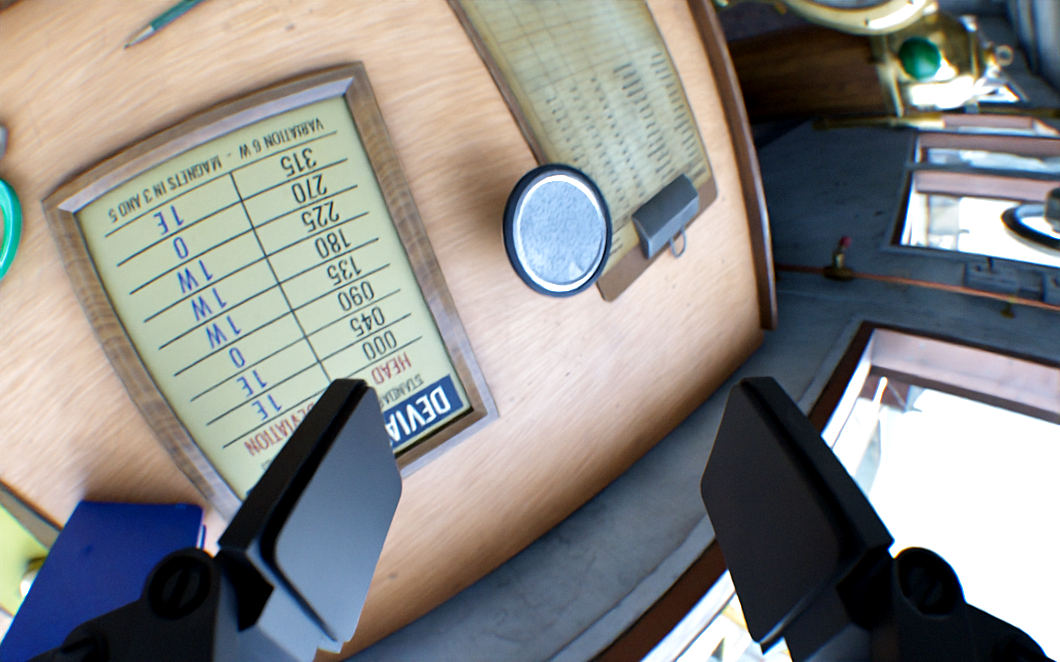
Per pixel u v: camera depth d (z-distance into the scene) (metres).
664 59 0.325
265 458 0.211
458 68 0.230
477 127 0.247
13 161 0.095
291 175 0.190
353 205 0.213
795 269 0.706
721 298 0.457
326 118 0.192
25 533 0.116
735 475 0.062
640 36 0.303
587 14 0.268
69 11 0.087
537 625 0.278
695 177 0.379
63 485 0.139
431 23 0.211
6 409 0.114
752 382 0.061
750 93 1.507
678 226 0.365
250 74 0.165
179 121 0.151
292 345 0.210
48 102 0.099
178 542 0.155
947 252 0.537
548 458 0.344
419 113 0.224
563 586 0.307
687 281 0.408
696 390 0.463
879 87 1.016
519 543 0.348
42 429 0.130
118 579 0.112
